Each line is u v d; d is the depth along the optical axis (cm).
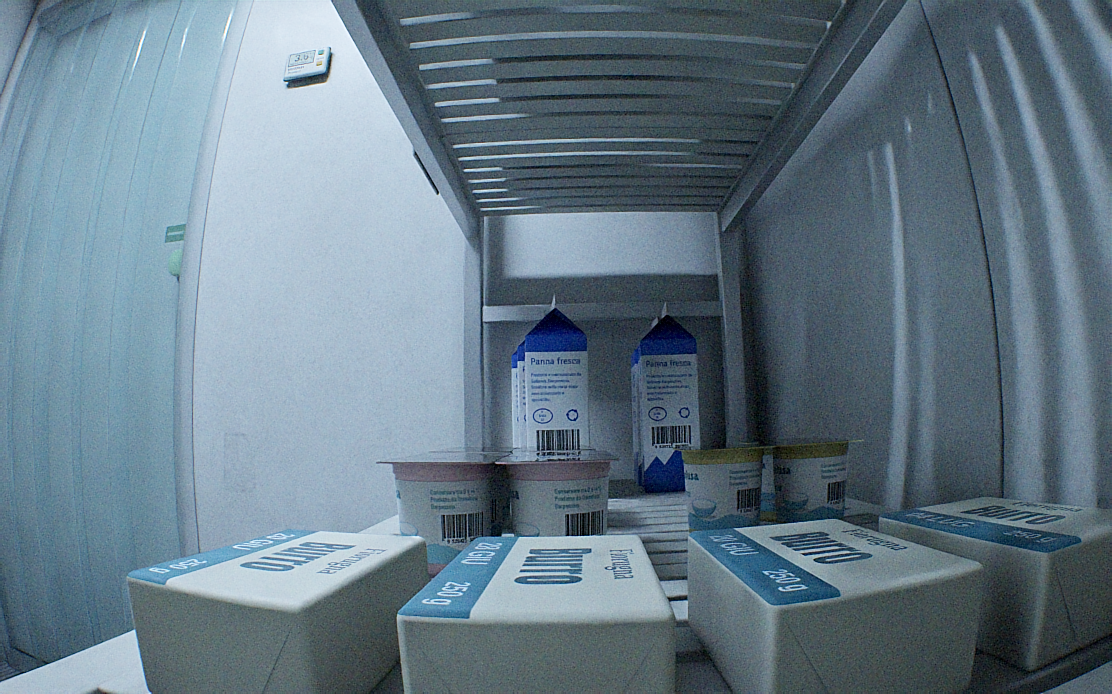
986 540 16.2
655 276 107.2
